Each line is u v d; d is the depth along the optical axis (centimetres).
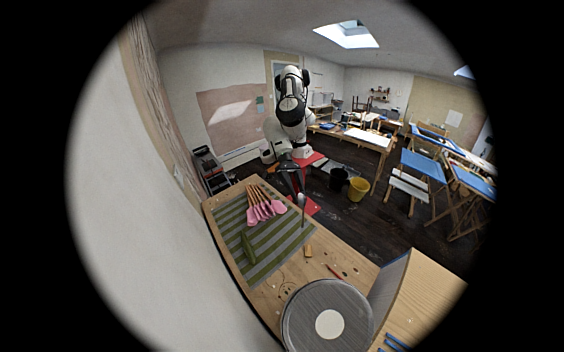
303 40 181.1
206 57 154.6
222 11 72.6
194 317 10.2
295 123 38.8
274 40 178.5
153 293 7.6
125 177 13.0
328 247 45.6
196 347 6.2
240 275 39.0
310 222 55.8
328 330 12.5
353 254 41.6
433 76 189.6
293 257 43.9
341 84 447.3
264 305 30.7
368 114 290.3
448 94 179.2
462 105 155.4
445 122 222.6
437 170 93.4
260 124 298.2
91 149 6.6
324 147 294.6
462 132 184.1
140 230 11.9
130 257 7.7
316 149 288.0
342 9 74.0
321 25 118.5
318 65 322.1
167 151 49.5
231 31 121.7
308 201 164.6
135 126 21.3
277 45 206.6
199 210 62.4
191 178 93.3
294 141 102.5
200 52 143.7
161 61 113.2
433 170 94.6
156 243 14.1
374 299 29.1
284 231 53.3
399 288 22.1
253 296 33.1
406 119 332.1
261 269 40.8
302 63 284.4
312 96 370.6
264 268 41.1
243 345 12.4
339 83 435.0
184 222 31.7
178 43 106.8
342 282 18.8
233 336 12.9
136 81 25.3
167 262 13.9
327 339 11.4
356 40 175.8
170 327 6.0
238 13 82.6
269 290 34.8
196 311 11.6
